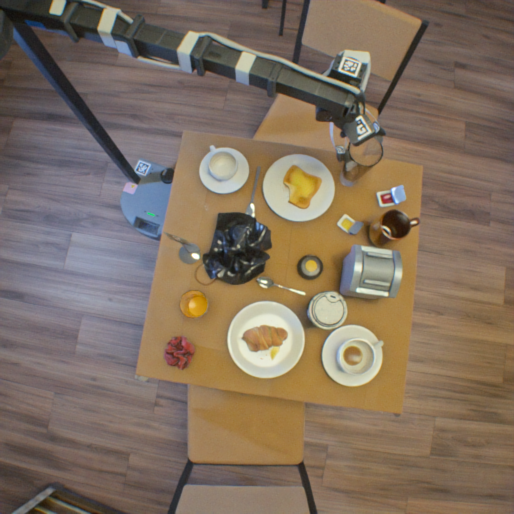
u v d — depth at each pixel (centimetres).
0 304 177.9
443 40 204.2
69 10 60.8
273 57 58.9
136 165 173.0
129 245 183.0
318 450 167.4
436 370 173.4
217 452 124.2
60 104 196.1
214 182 107.9
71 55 201.5
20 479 164.0
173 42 60.7
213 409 126.6
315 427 169.1
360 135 72.9
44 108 195.8
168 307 103.0
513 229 185.1
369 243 106.1
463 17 207.4
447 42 204.0
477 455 166.6
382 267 88.0
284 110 145.1
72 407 170.0
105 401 170.6
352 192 108.6
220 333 101.9
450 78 199.7
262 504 99.1
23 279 180.0
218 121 194.1
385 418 169.7
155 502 163.1
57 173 189.3
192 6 207.0
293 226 106.9
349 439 168.2
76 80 198.6
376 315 102.8
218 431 125.3
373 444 167.8
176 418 169.7
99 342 175.2
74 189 187.8
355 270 88.1
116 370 173.0
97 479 164.5
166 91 197.2
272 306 101.3
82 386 171.7
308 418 169.8
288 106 145.4
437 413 170.0
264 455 124.1
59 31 64.9
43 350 174.3
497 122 195.4
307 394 99.2
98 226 184.6
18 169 189.8
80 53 201.7
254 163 110.0
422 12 207.5
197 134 111.5
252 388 99.5
